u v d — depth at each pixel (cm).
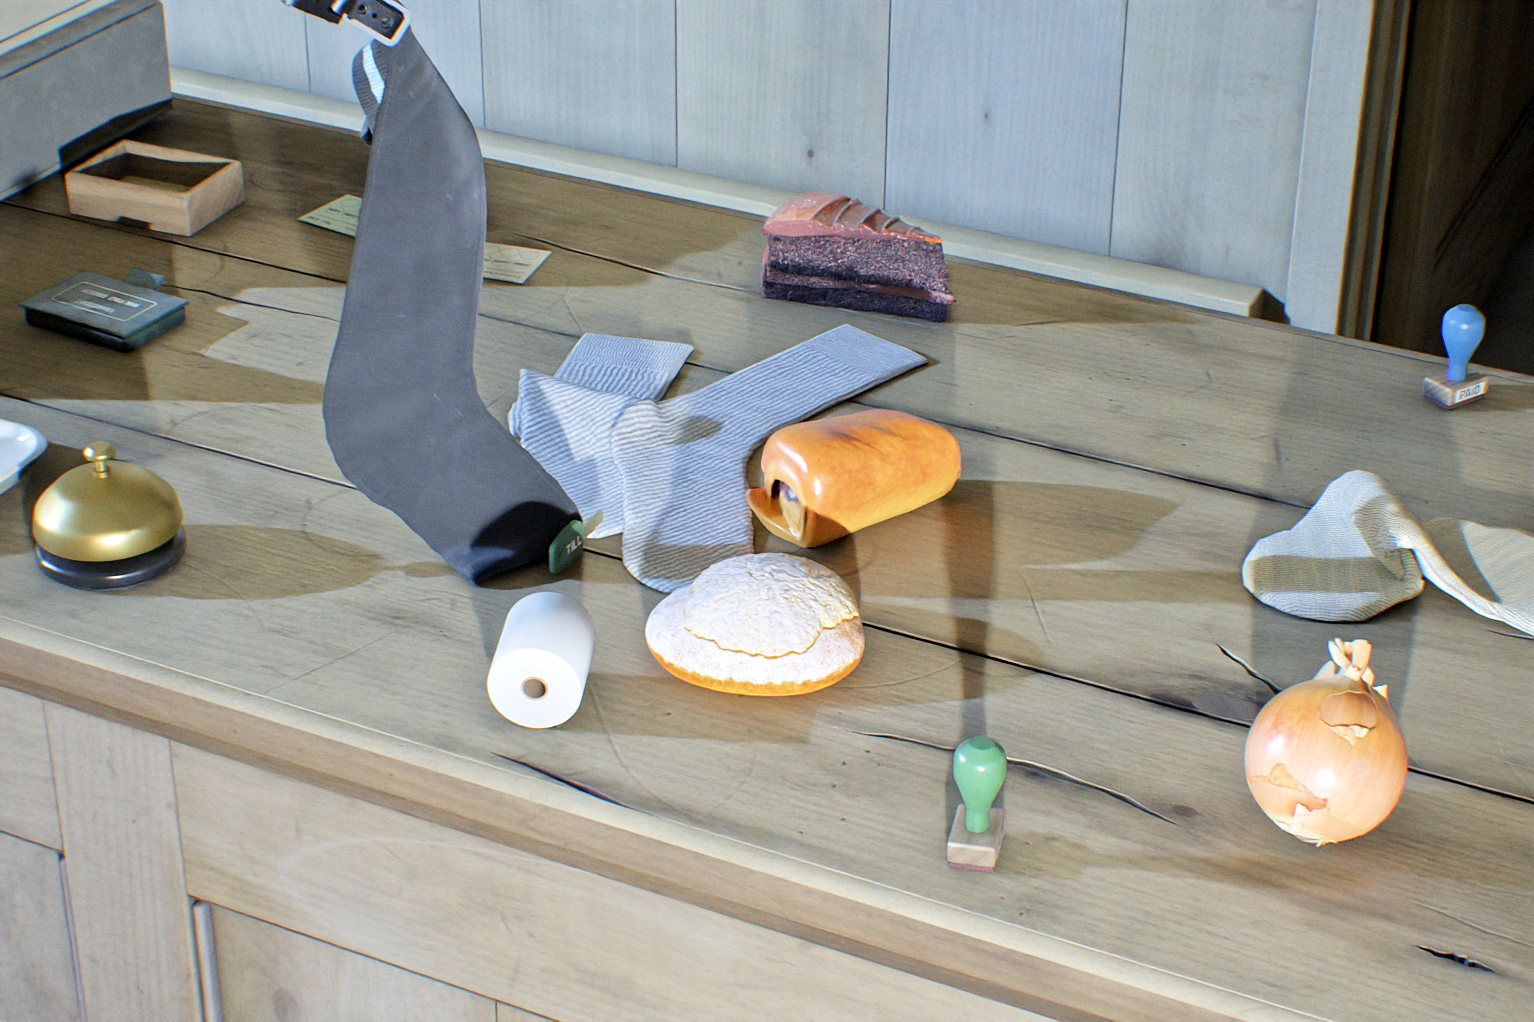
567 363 189.3
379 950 163.2
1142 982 134.4
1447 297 383.1
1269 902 139.6
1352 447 180.8
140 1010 175.5
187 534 170.0
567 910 154.8
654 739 151.5
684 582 164.8
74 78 215.0
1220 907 139.3
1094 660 158.7
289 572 166.3
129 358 190.3
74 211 210.6
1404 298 359.8
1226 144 347.3
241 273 202.1
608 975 155.6
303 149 222.1
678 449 179.0
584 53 383.9
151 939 172.0
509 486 167.1
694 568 166.3
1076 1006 136.4
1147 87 348.7
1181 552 169.1
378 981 166.4
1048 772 149.7
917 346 192.9
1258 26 338.8
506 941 158.1
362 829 159.4
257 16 406.5
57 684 159.7
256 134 224.7
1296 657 159.1
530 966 158.1
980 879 141.1
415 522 166.5
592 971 156.0
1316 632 161.4
